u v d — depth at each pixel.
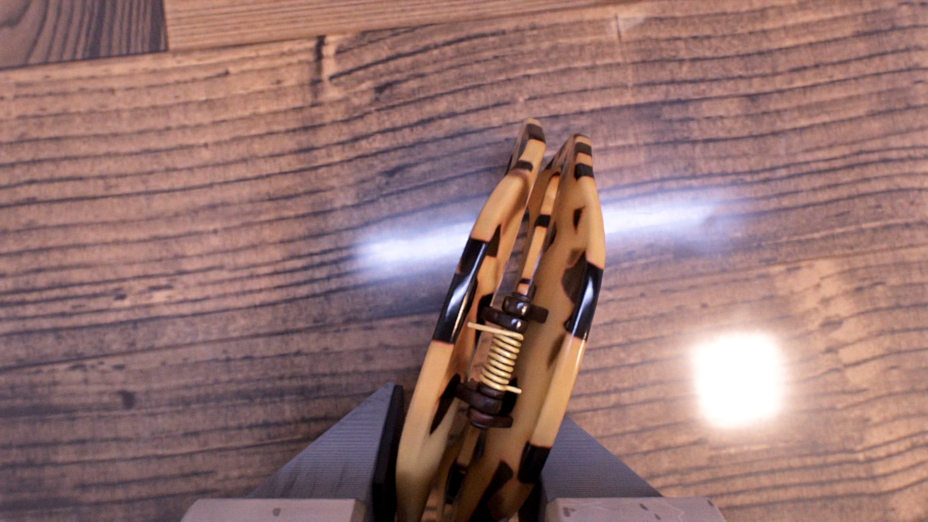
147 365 0.126
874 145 0.139
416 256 0.131
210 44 0.132
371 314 0.130
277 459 0.127
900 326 0.136
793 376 0.134
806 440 0.133
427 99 0.134
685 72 0.137
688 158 0.136
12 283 0.126
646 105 0.136
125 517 0.124
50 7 0.131
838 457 0.133
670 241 0.134
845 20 0.141
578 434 0.087
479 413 0.075
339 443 0.084
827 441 0.133
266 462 0.126
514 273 0.132
